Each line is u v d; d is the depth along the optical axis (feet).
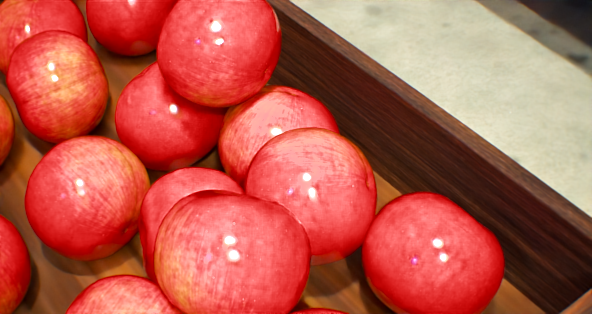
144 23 1.635
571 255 1.139
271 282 1.025
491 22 1.782
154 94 1.393
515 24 1.772
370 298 1.290
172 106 1.387
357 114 1.434
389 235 1.154
